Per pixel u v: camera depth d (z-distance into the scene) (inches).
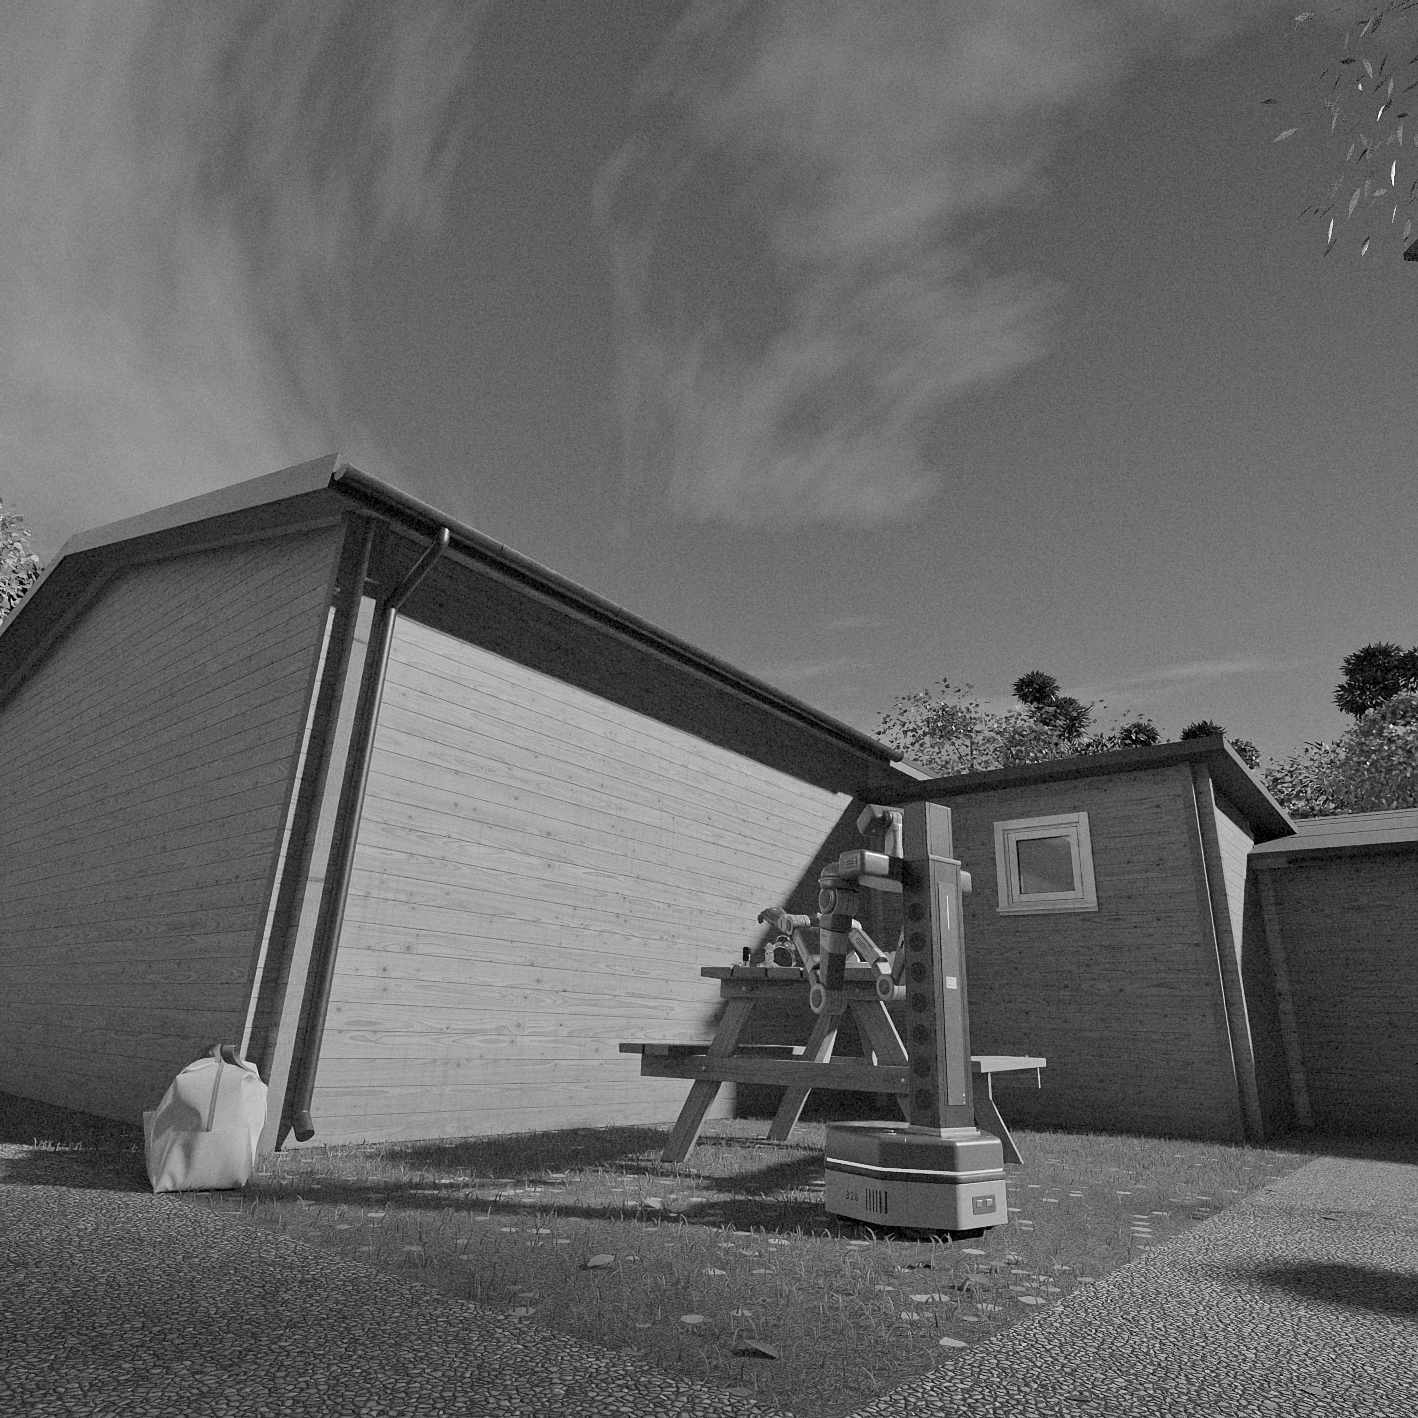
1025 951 255.02
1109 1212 112.99
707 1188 118.29
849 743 268.30
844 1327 63.99
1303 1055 270.19
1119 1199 120.22
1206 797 236.66
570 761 196.68
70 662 277.39
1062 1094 238.28
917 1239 93.20
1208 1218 111.69
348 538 164.02
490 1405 48.40
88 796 227.42
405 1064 153.78
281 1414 46.27
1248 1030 217.05
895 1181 94.17
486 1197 106.05
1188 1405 52.35
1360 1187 143.59
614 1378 52.83
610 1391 50.92
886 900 287.31
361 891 153.36
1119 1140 201.81
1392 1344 65.11
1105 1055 234.40
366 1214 94.24
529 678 191.86
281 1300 64.67
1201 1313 70.86
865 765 300.86
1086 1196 124.36
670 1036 205.08
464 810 172.75
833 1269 79.80
